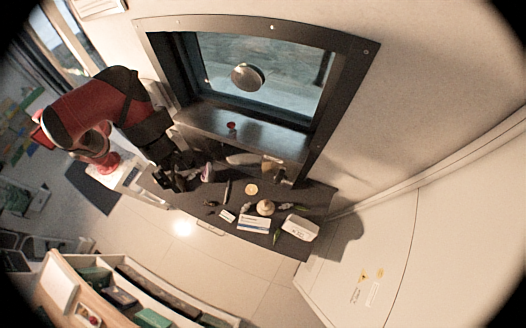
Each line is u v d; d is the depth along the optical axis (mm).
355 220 844
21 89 1789
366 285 464
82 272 709
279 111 657
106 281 871
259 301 1272
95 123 242
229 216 778
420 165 440
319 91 2587
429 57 207
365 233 678
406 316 247
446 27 151
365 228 701
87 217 1550
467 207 261
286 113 689
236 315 1197
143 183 859
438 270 255
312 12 232
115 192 1725
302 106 715
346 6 201
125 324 511
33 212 1469
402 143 408
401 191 533
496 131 213
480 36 128
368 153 507
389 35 213
